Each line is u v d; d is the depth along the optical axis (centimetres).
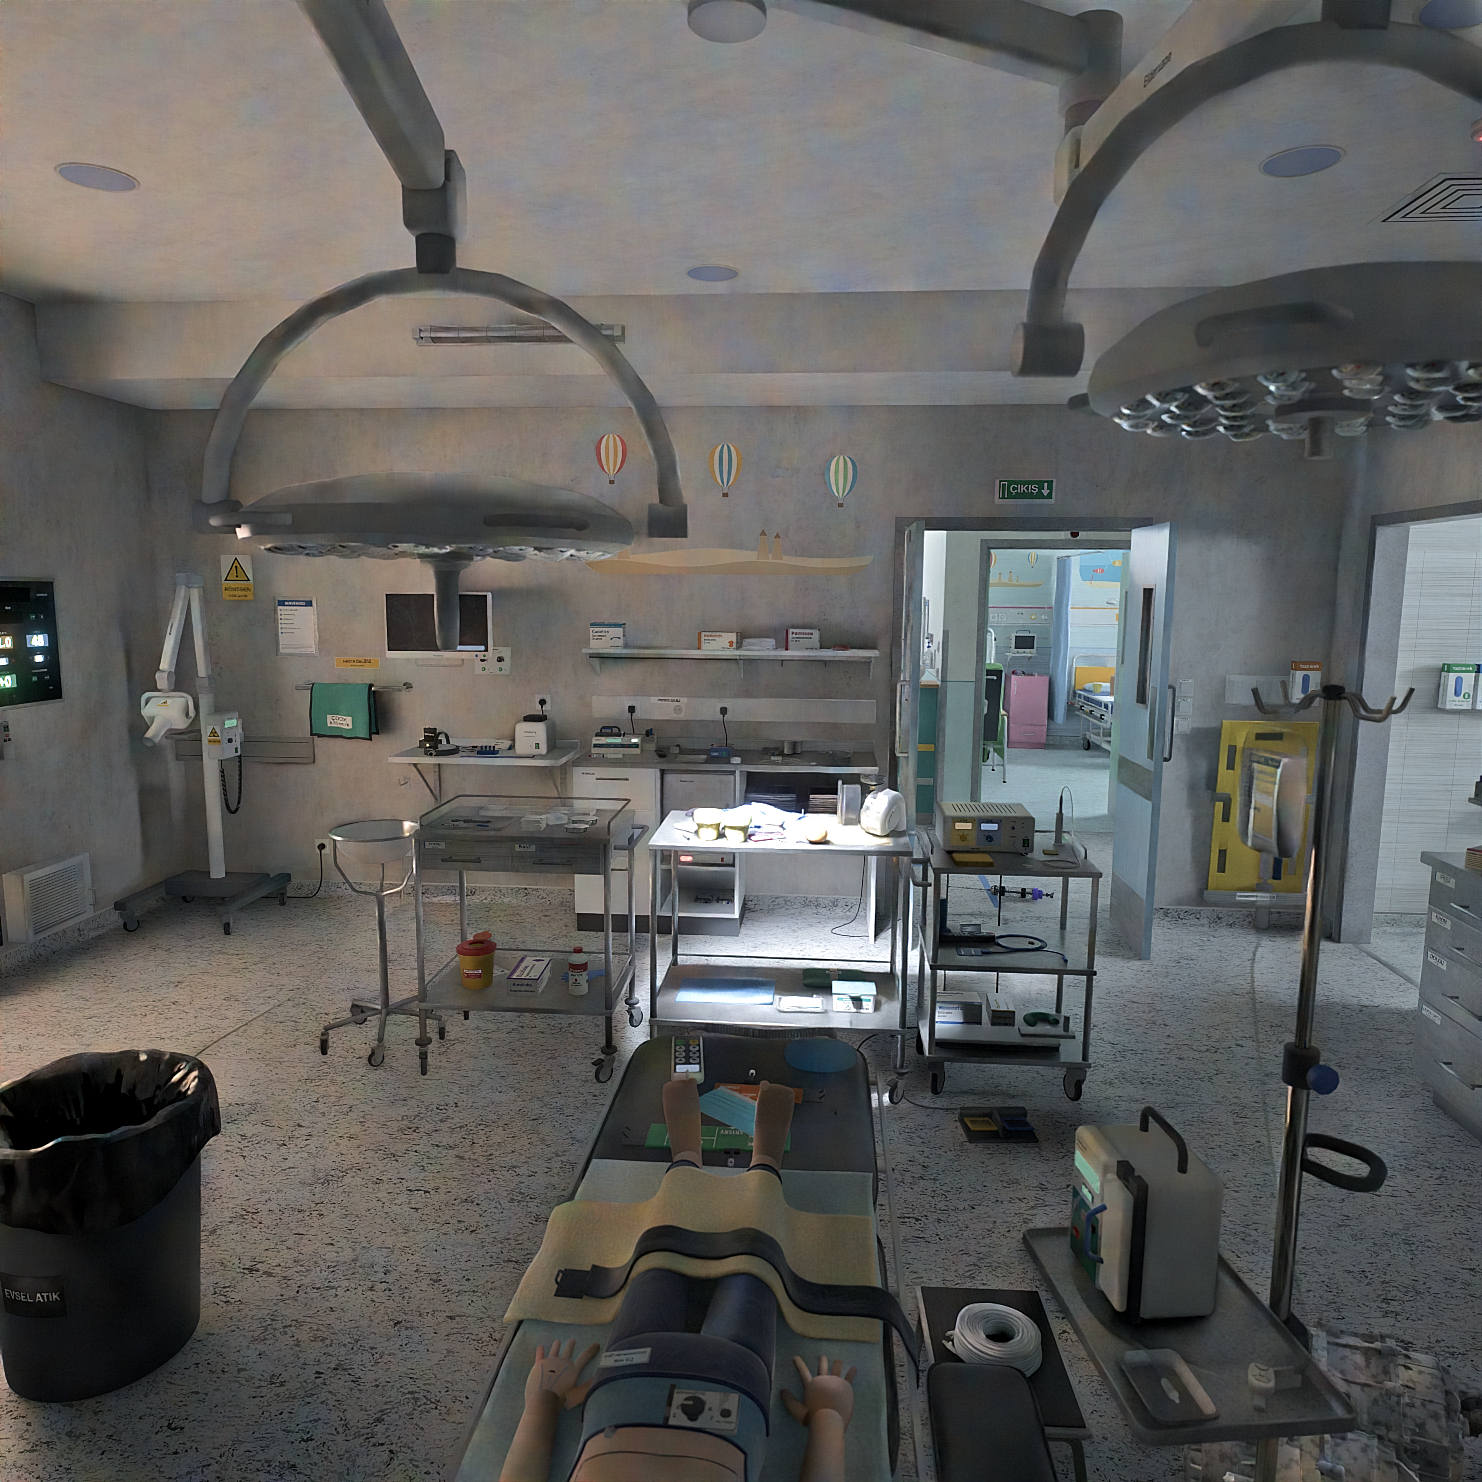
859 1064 213.8
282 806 590.4
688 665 560.3
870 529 542.7
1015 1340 206.3
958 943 374.8
